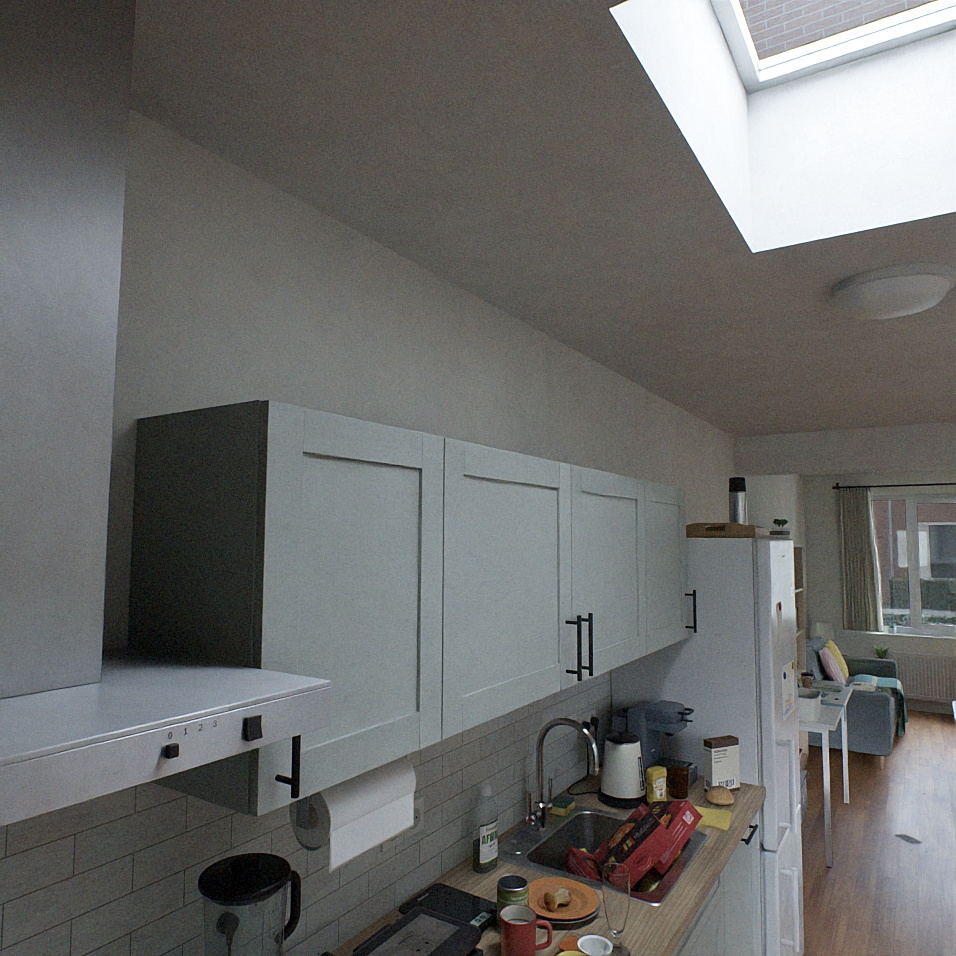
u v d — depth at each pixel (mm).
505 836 2136
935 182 1600
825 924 3278
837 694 4634
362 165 1400
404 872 1749
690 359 2907
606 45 1052
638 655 2278
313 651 1082
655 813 2125
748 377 3224
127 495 1180
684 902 1747
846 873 3782
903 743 6205
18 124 822
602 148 1334
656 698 2827
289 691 845
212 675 932
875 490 7770
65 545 850
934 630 7455
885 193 1655
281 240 1495
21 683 801
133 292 1204
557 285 2063
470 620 1459
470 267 1929
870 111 1685
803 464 4836
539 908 1672
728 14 1562
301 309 1537
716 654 2711
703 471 4363
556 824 2222
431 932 1443
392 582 1250
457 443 1430
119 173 927
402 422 1824
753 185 1826
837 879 3715
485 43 1050
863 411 4061
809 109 1763
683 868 1921
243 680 901
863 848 4090
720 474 4737
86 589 869
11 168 813
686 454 4056
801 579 5787
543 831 2166
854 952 3051
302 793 1040
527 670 1658
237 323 1389
